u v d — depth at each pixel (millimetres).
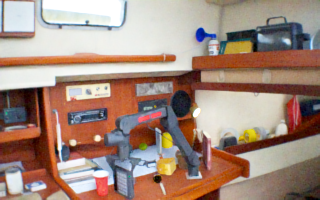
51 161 1336
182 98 1936
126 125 1218
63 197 1122
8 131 1276
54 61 1105
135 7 1344
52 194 1154
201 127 2015
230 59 1455
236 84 1502
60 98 1396
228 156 1693
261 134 1934
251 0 1554
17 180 1165
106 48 1306
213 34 1636
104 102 1565
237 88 1499
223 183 1476
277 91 1299
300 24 1203
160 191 1300
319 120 2150
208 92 1966
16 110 1539
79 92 1445
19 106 1556
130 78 1667
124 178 1218
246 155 1814
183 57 1643
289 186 1822
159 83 1788
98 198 1229
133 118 1227
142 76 1669
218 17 1750
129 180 1207
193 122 2004
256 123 2145
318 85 1123
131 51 1401
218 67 1529
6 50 1010
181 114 1940
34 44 1080
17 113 1544
